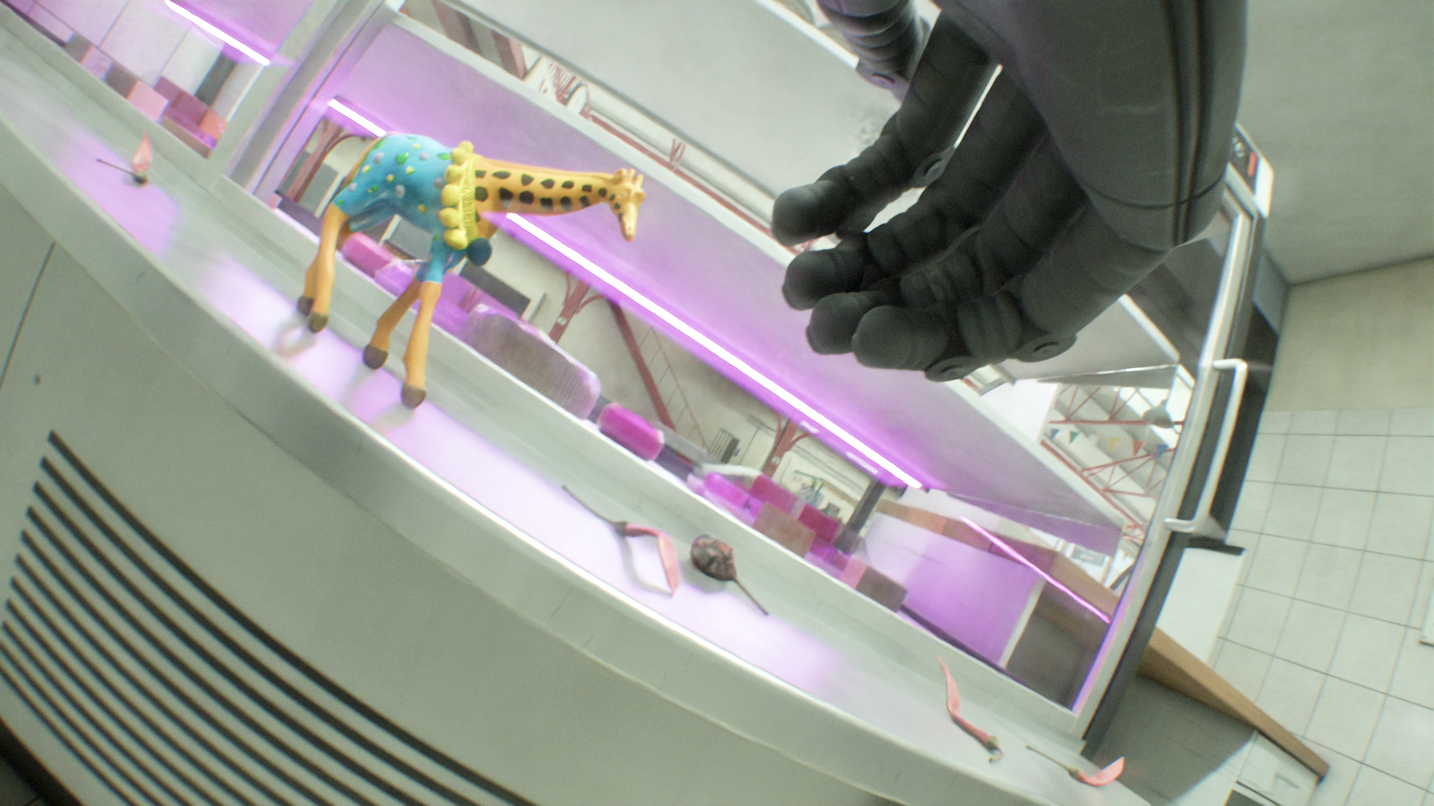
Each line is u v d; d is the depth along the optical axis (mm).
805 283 112
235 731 392
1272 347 1733
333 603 416
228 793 385
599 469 414
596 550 247
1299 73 1119
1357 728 926
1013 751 331
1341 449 1320
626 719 456
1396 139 997
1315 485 1376
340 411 193
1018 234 87
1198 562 1208
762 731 217
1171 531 519
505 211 291
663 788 460
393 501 195
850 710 230
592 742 451
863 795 491
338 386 215
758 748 475
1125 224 55
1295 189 1428
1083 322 78
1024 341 85
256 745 396
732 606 306
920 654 460
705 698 213
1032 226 84
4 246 346
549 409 414
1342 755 931
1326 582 1210
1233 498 1699
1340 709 998
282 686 402
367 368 285
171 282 179
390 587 425
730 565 354
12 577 342
